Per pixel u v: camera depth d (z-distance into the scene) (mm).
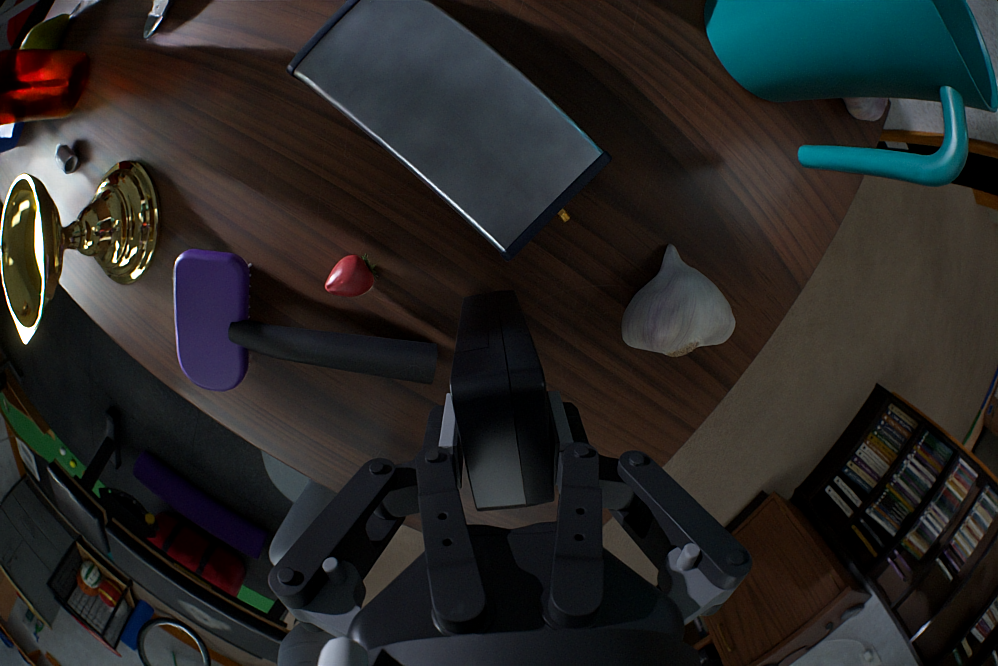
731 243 232
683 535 97
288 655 269
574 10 173
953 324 1086
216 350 208
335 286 206
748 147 207
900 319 1047
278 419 265
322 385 256
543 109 174
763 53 141
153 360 241
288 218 213
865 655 652
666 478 117
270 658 928
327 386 256
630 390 269
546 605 80
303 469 283
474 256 229
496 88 169
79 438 1068
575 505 103
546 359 256
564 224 224
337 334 219
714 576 85
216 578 1111
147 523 906
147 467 1022
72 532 1350
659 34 178
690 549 91
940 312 1051
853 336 1059
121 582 1433
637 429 282
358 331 243
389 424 270
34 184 80
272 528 1231
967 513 497
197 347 204
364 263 213
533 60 186
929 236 910
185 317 194
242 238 214
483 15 174
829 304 1006
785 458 1240
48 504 1278
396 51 158
